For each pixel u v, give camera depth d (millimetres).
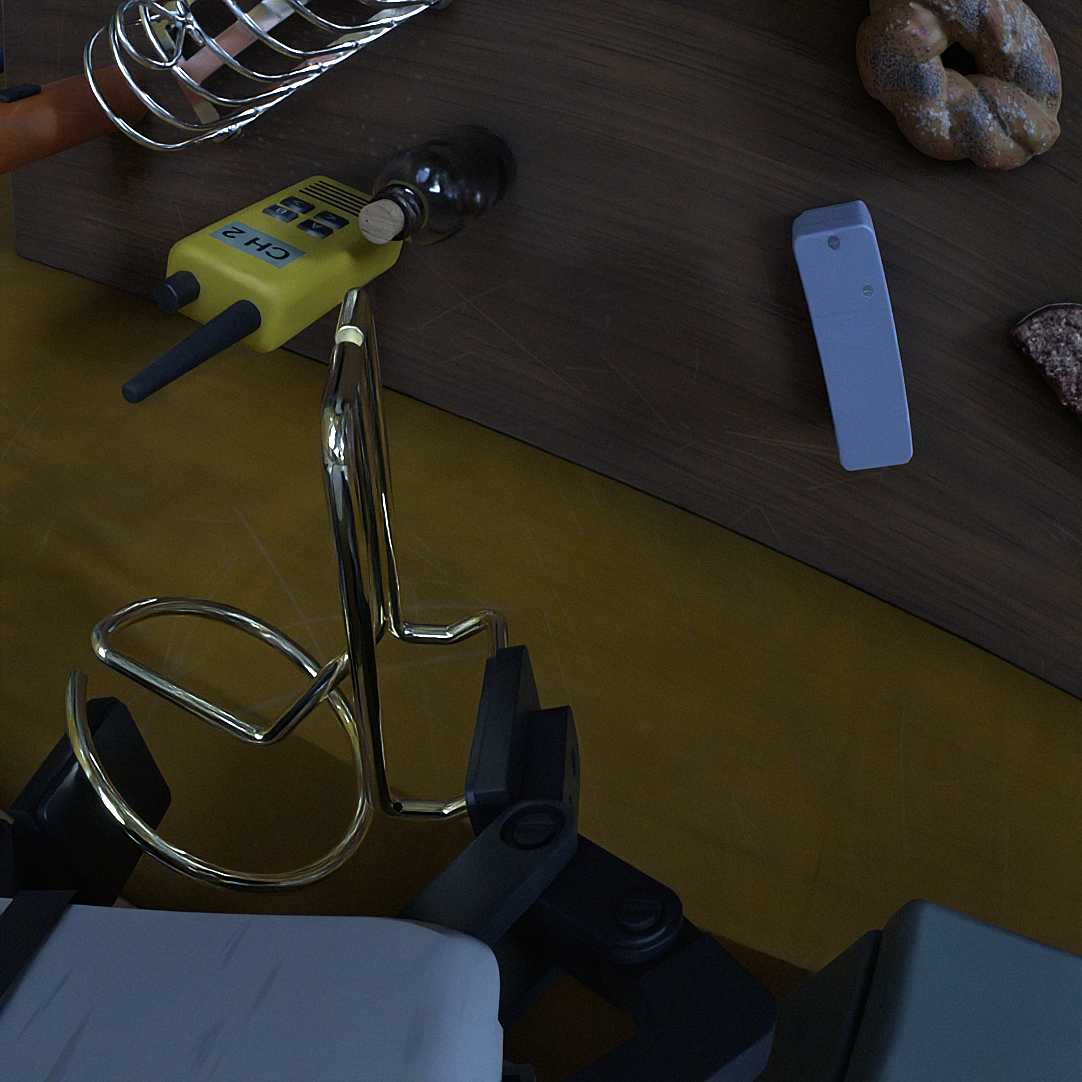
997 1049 72
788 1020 120
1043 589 291
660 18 295
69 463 412
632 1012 92
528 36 332
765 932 231
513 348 417
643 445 401
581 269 376
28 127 394
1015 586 302
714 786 281
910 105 230
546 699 315
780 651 333
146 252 520
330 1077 76
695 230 335
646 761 291
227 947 101
